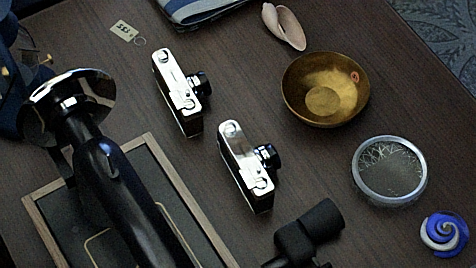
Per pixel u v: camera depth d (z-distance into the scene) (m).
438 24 2.247
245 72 1.261
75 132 0.915
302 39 1.271
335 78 1.237
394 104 1.230
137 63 1.270
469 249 1.104
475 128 1.207
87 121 0.923
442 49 2.201
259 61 1.272
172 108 1.205
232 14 1.323
